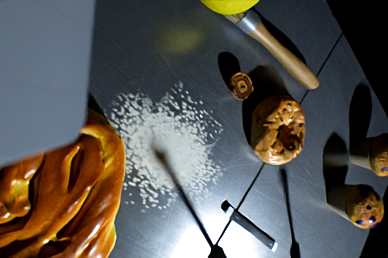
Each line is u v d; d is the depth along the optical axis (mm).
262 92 274
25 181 129
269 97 263
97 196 152
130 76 199
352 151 363
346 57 352
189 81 227
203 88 235
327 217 349
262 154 254
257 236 273
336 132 349
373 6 1255
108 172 157
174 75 219
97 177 148
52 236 141
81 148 142
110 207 159
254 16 232
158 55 210
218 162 248
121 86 196
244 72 259
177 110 222
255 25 235
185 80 225
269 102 252
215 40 239
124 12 194
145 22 203
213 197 247
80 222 146
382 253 441
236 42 252
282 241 303
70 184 139
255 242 280
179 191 228
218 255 254
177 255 230
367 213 295
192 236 237
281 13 282
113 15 190
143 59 204
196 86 231
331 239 357
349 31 1436
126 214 204
